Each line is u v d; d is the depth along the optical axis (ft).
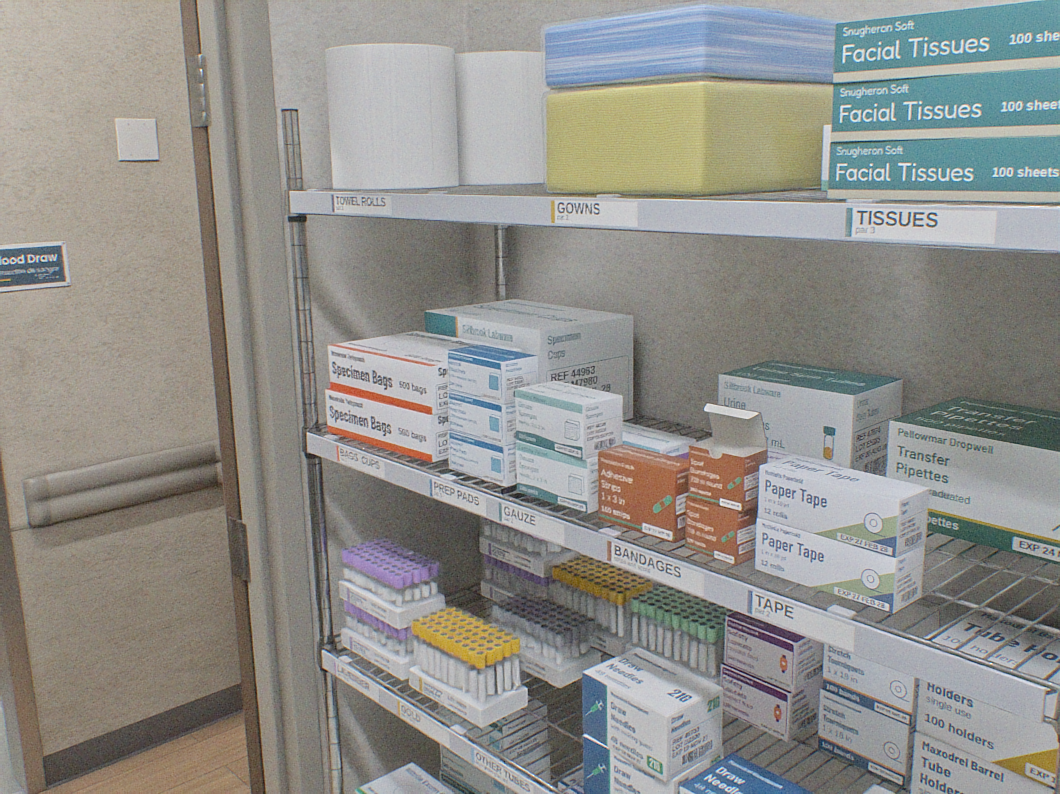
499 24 6.070
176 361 10.242
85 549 9.915
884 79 2.880
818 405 4.293
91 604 10.037
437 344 5.309
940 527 3.825
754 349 5.110
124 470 9.957
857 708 4.504
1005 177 2.690
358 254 6.026
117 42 9.401
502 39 6.072
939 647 2.976
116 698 10.357
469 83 5.262
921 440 3.824
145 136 9.683
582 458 4.071
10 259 9.068
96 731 10.270
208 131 5.746
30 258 9.177
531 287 6.245
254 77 5.390
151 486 10.164
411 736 6.878
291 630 6.068
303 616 6.110
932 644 2.992
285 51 5.526
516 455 4.368
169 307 10.109
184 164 9.991
